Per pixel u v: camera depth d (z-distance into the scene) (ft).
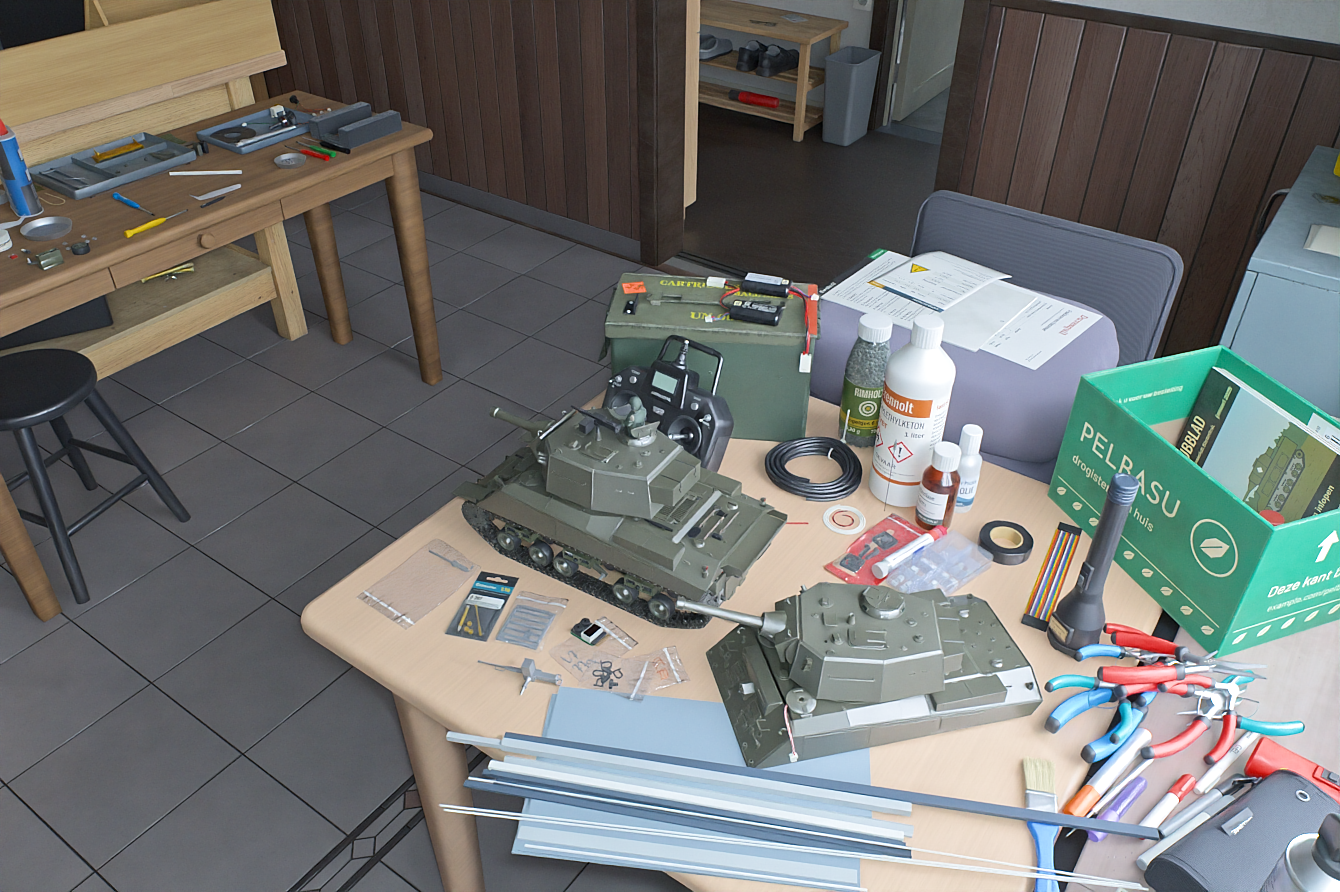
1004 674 3.766
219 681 7.057
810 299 5.004
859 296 5.651
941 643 3.599
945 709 3.655
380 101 13.438
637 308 4.926
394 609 4.196
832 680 3.567
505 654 4.010
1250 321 5.474
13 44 11.012
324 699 6.938
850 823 3.383
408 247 9.092
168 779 6.432
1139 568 4.304
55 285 6.530
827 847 3.332
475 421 9.520
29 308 6.638
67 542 7.450
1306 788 3.321
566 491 4.087
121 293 9.692
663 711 3.777
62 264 6.620
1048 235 5.847
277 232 10.036
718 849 3.335
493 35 11.763
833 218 13.109
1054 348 5.180
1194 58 7.806
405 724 4.646
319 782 6.420
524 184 12.634
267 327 10.864
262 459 9.046
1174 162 8.238
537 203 12.660
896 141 15.282
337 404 9.730
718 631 4.111
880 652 3.553
